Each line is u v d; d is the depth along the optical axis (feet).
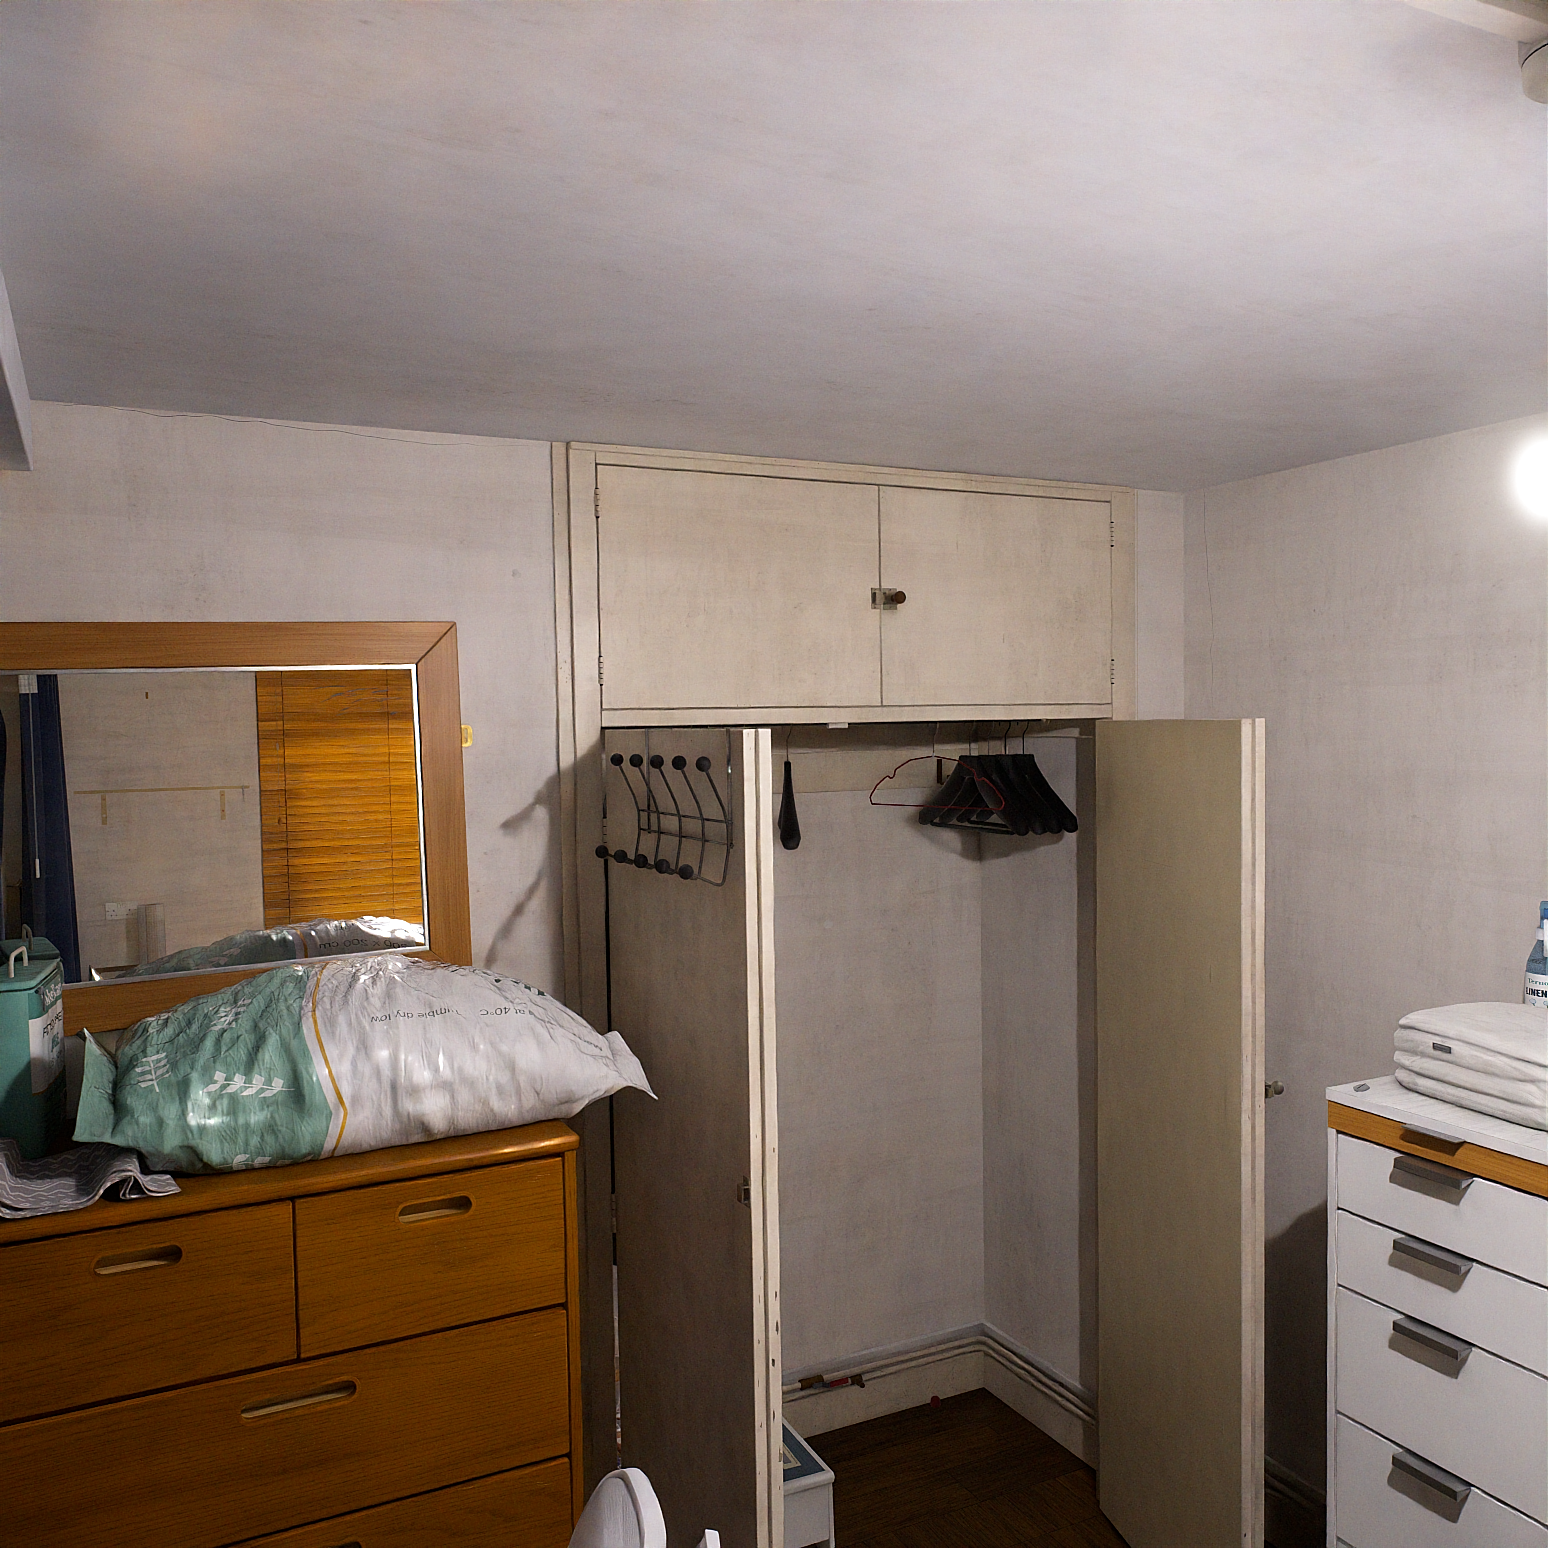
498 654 7.880
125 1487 5.621
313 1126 6.000
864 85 3.563
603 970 8.172
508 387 6.681
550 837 8.061
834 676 8.816
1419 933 8.485
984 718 9.362
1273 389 6.982
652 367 6.350
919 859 11.595
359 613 7.519
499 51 3.352
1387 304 5.556
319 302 5.301
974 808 10.176
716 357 6.194
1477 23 3.191
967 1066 11.899
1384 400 7.270
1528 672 7.775
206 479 7.143
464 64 3.414
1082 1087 10.735
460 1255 6.222
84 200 4.247
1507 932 7.951
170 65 3.395
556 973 8.108
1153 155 4.039
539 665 7.992
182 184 4.135
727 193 4.275
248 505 7.241
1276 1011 9.551
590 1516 5.753
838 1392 11.361
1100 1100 9.909
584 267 4.945
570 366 6.308
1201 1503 8.645
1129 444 8.337
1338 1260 7.011
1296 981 9.380
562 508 7.990
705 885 6.818
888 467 8.915
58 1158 6.115
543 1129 6.521
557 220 4.480
